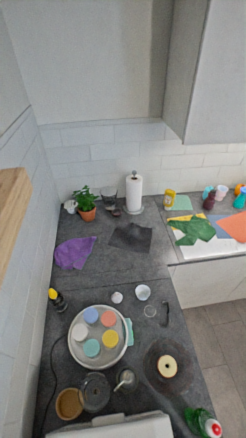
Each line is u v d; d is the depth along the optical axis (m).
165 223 1.205
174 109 0.834
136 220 1.229
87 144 1.081
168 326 0.781
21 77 0.812
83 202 1.117
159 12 0.719
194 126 0.746
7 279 0.550
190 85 0.665
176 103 0.804
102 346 0.699
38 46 0.749
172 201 1.226
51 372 0.673
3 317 0.504
